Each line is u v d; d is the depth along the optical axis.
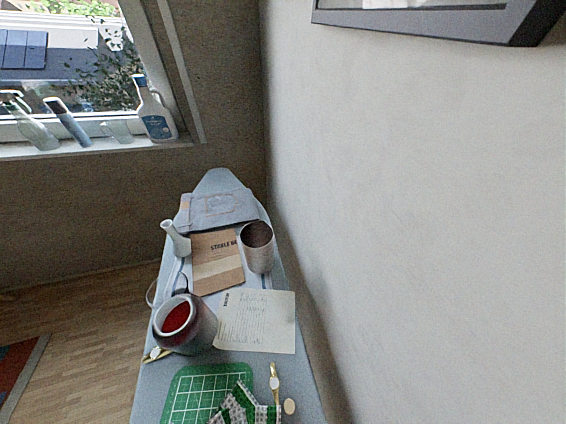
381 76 0.208
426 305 0.201
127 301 1.313
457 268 0.164
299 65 0.417
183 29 0.670
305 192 0.518
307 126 0.429
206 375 0.413
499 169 0.128
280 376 0.419
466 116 0.140
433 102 0.161
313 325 0.672
